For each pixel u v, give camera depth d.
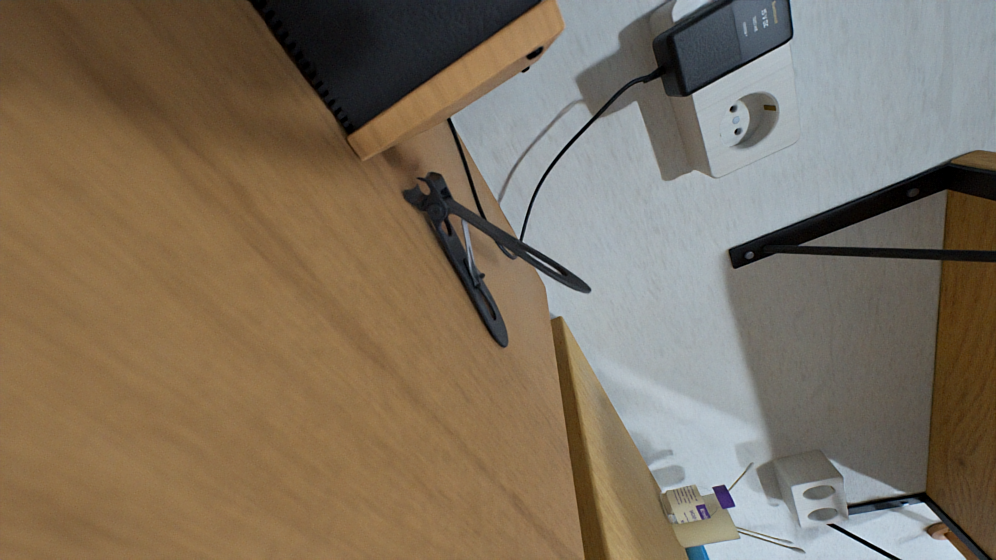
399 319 0.100
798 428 0.464
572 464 0.230
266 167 0.078
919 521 0.560
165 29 0.070
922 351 0.388
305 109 0.102
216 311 0.056
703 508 0.415
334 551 0.057
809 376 0.416
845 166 0.294
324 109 0.111
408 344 0.099
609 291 0.370
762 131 0.257
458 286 0.149
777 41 0.196
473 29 0.098
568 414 0.263
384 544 0.065
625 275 0.359
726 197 0.313
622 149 0.297
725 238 0.333
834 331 0.381
